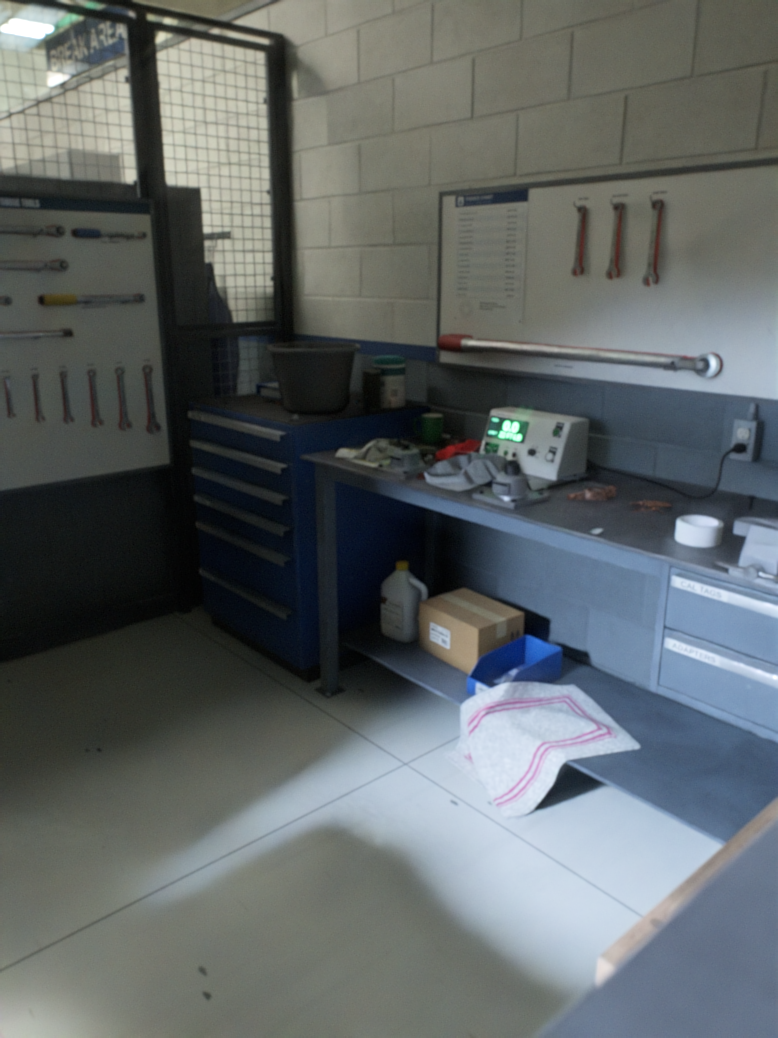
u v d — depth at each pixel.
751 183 2.125
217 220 4.136
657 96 2.295
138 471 3.427
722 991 0.300
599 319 2.543
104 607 3.659
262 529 3.103
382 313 3.332
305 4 3.330
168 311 3.390
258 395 3.484
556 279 2.635
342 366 2.963
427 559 3.277
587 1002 0.295
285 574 3.039
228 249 4.110
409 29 2.936
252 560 3.205
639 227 2.384
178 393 3.513
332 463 2.695
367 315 3.404
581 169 2.523
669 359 2.342
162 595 3.687
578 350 2.572
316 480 2.833
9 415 3.031
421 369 3.222
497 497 2.233
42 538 3.405
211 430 3.256
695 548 1.863
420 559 3.371
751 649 1.741
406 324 3.237
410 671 2.786
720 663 1.764
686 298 2.317
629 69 2.342
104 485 3.400
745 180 2.134
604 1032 0.283
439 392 3.170
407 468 2.536
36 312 3.029
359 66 3.169
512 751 2.428
